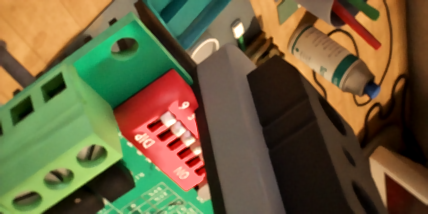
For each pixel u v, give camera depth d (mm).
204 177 113
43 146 90
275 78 101
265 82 101
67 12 619
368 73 917
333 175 84
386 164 1346
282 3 883
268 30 900
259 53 852
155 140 101
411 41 1315
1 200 89
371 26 1141
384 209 93
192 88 104
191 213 123
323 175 85
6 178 90
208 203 123
